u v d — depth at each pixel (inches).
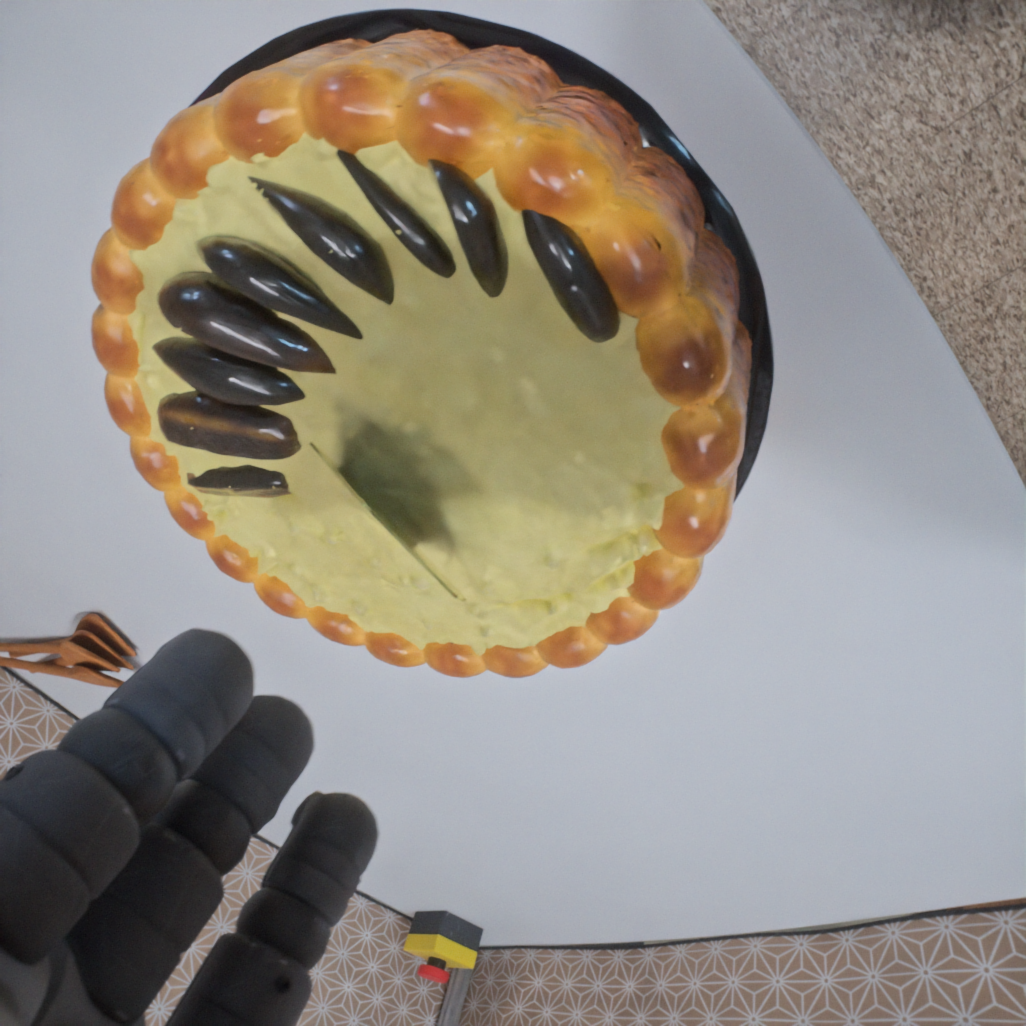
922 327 7.59
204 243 6.65
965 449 8.44
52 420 13.15
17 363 12.28
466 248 5.77
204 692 3.10
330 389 7.73
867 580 10.40
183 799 3.25
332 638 10.73
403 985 29.75
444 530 8.76
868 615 10.88
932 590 10.16
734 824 16.84
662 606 8.25
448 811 20.61
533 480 7.82
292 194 6.10
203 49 7.49
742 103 6.59
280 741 3.76
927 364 7.87
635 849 19.28
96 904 2.64
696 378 6.18
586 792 17.42
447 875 25.29
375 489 8.54
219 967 3.06
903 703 12.11
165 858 2.93
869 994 18.08
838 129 28.06
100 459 13.54
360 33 7.01
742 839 17.35
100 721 2.71
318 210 6.07
